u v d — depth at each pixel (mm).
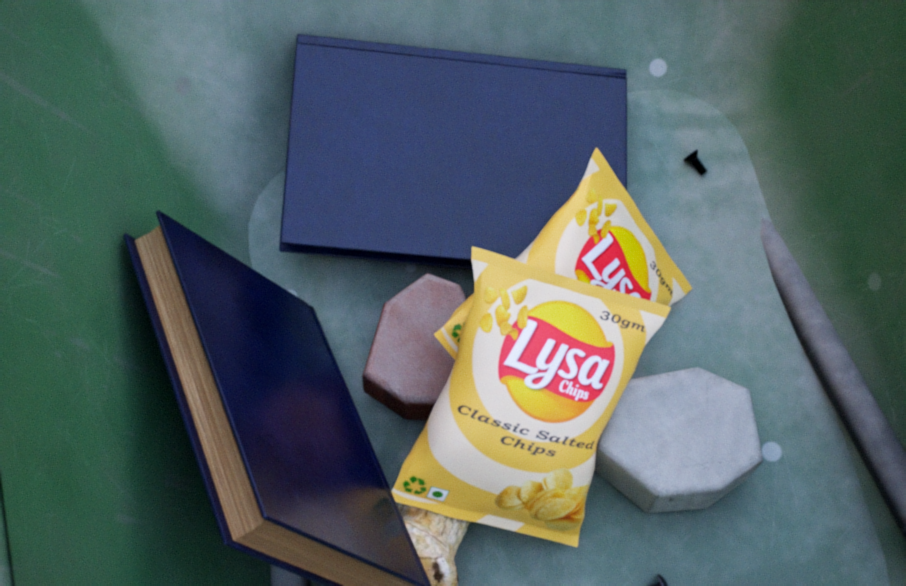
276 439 752
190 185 937
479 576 880
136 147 889
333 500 761
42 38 826
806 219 953
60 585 668
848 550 891
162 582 749
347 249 903
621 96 965
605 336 844
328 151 919
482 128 941
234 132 961
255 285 869
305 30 961
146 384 803
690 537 891
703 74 999
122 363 786
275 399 784
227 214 950
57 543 676
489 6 977
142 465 770
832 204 941
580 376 838
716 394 872
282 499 713
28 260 735
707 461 857
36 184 767
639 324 852
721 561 887
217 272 834
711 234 965
